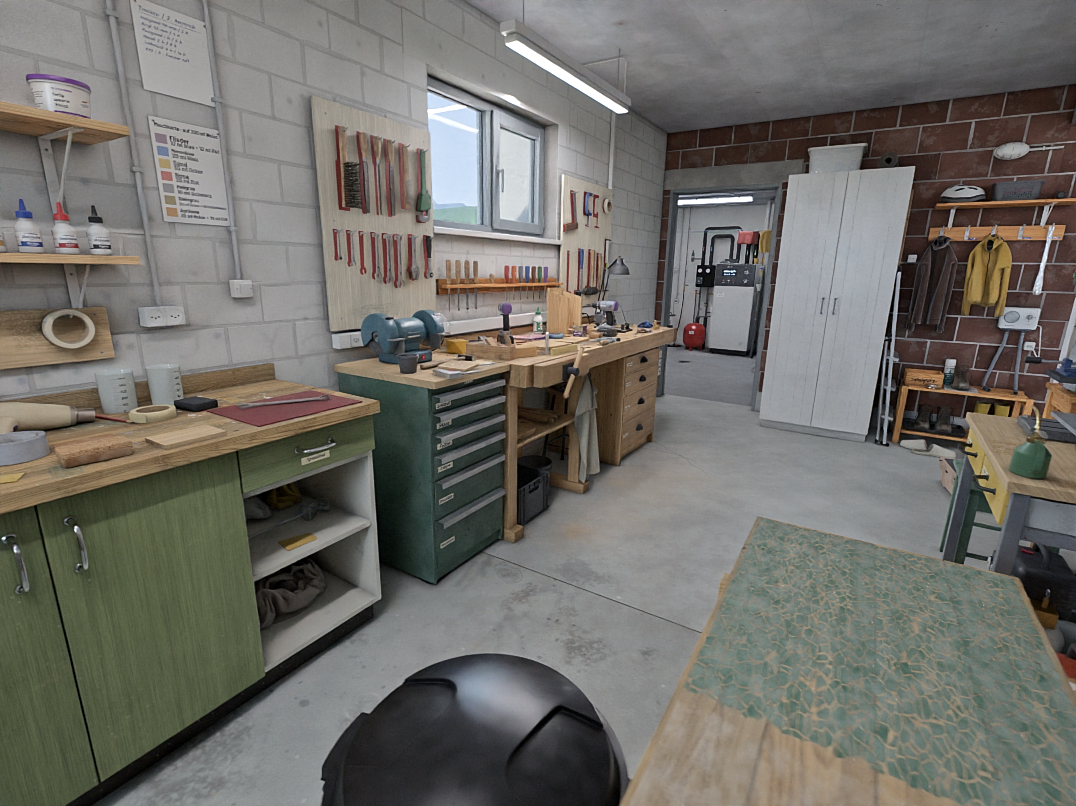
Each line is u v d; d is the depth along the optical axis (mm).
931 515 2945
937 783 570
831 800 549
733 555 2486
